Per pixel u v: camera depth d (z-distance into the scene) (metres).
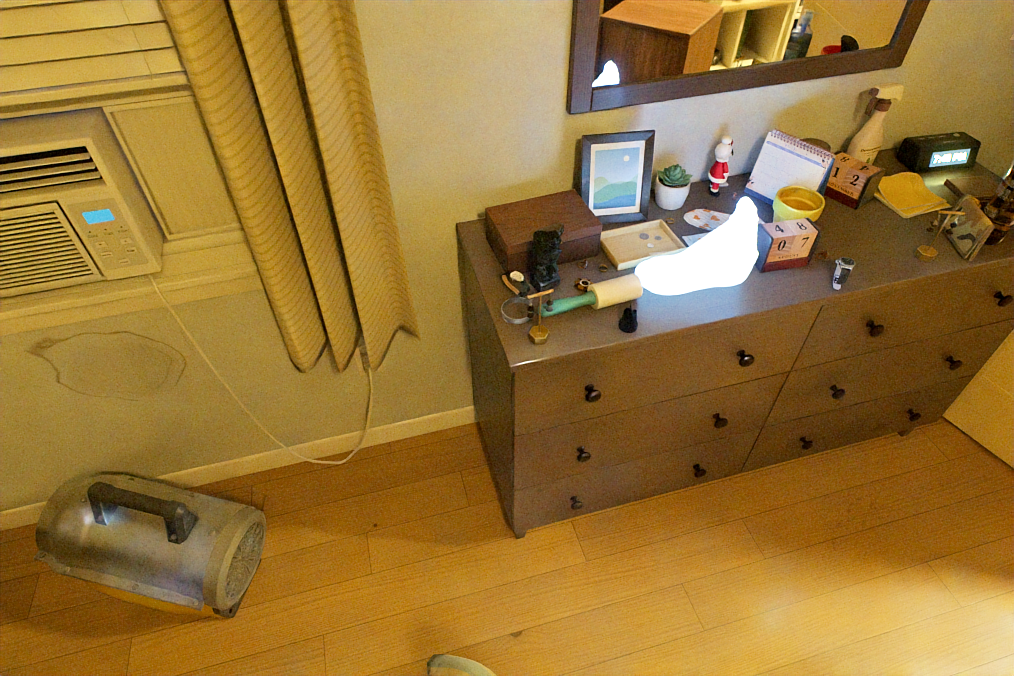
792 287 1.292
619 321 1.215
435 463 1.956
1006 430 1.865
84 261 1.300
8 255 1.252
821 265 1.341
